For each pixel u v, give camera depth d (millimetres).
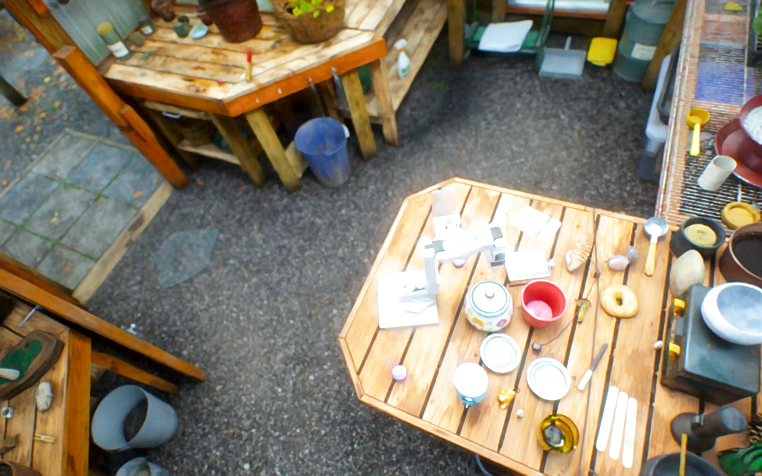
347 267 2226
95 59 2198
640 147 2288
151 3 2273
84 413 1330
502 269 1189
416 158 2533
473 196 1336
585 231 1139
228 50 2095
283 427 1858
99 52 2206
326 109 2621
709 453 888
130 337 1556
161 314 2279
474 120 2616
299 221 2438
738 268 998
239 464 1812
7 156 3301
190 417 1957
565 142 2398
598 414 962
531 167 2346
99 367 1916
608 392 981
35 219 2848
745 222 1131
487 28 2792
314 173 2465
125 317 2313
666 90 1952
